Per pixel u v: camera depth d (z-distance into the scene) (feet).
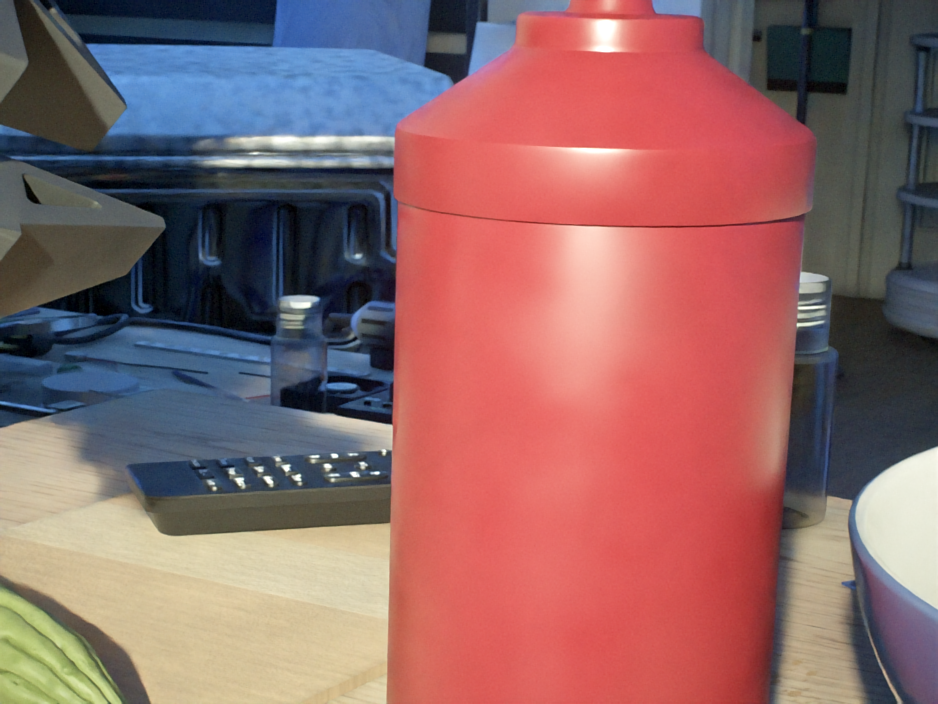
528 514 1.280
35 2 1.474
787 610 2.030
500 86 1.274
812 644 1.932
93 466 2.520
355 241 7.186
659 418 1.261
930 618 1.129
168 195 6.998
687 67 1.275
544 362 1.253
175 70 7.235
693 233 1.237
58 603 1.965
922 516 1.466
